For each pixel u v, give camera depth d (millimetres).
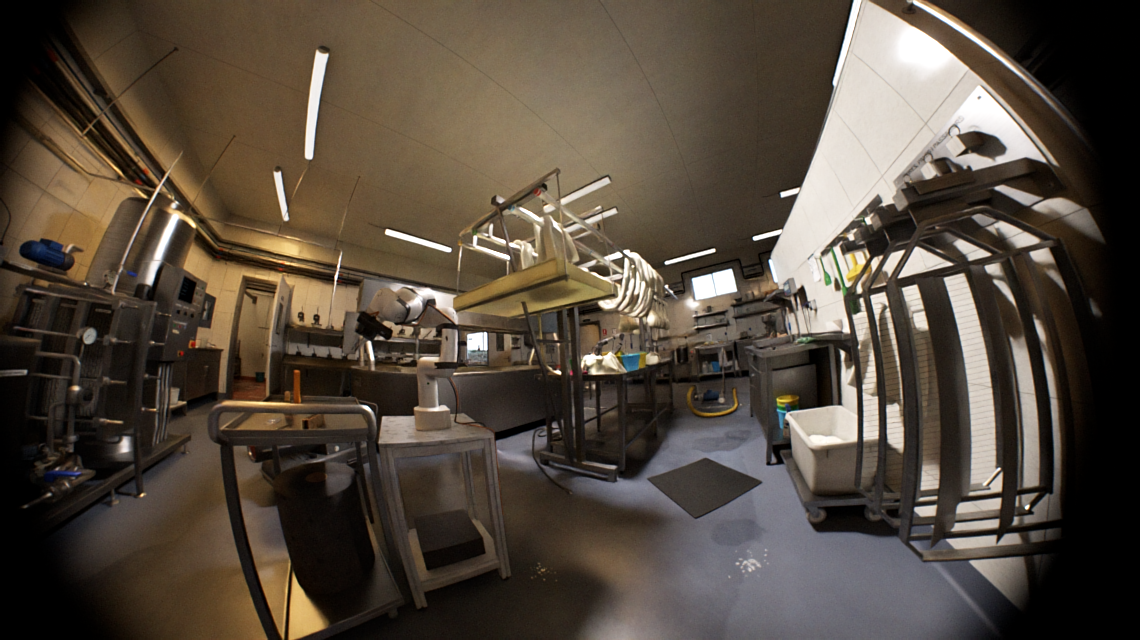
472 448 702
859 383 297
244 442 229
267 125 1156
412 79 1400
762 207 3349
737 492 881
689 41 1099
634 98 1793
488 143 2376
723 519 720
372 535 575
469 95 1713
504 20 1051
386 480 501
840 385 811
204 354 1278
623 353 6729
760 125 1734
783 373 1317
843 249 421
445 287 5724
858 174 443
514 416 2751
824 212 802
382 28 878
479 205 3579
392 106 1611
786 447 1112
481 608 413
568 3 939
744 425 1826
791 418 876
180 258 599
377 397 1831
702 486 1074
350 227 3495
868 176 392
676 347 6110
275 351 2261
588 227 1654
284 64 762
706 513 811
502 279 1375
